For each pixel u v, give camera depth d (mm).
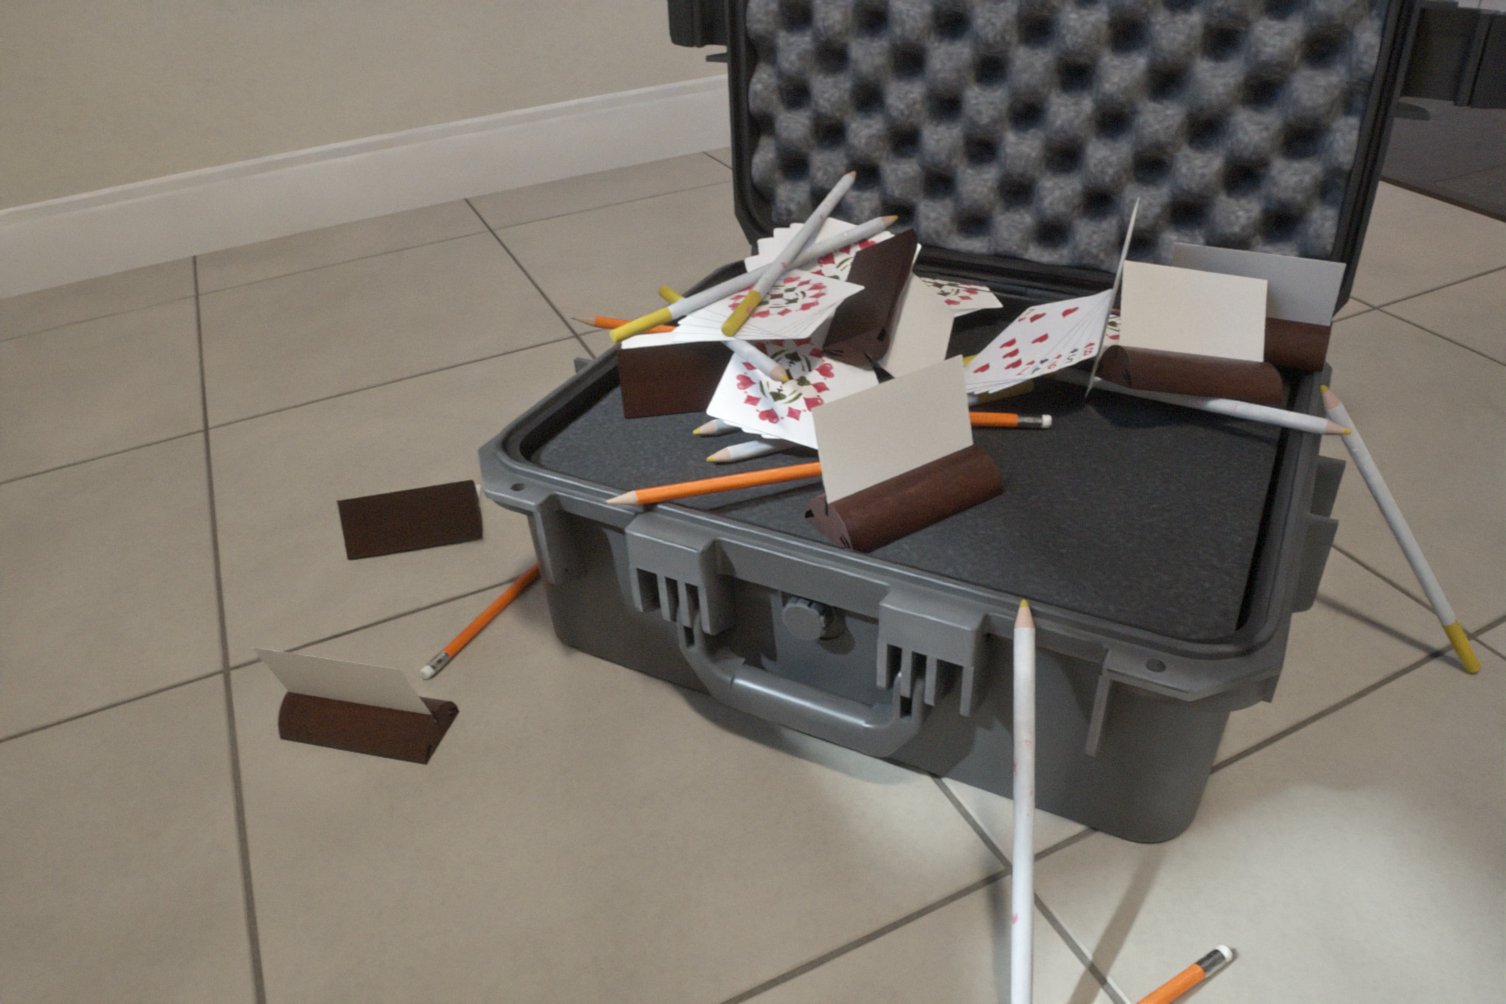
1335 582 654
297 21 1190
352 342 1022
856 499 509
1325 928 461
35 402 960
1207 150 622
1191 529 508
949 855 507
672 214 1266
